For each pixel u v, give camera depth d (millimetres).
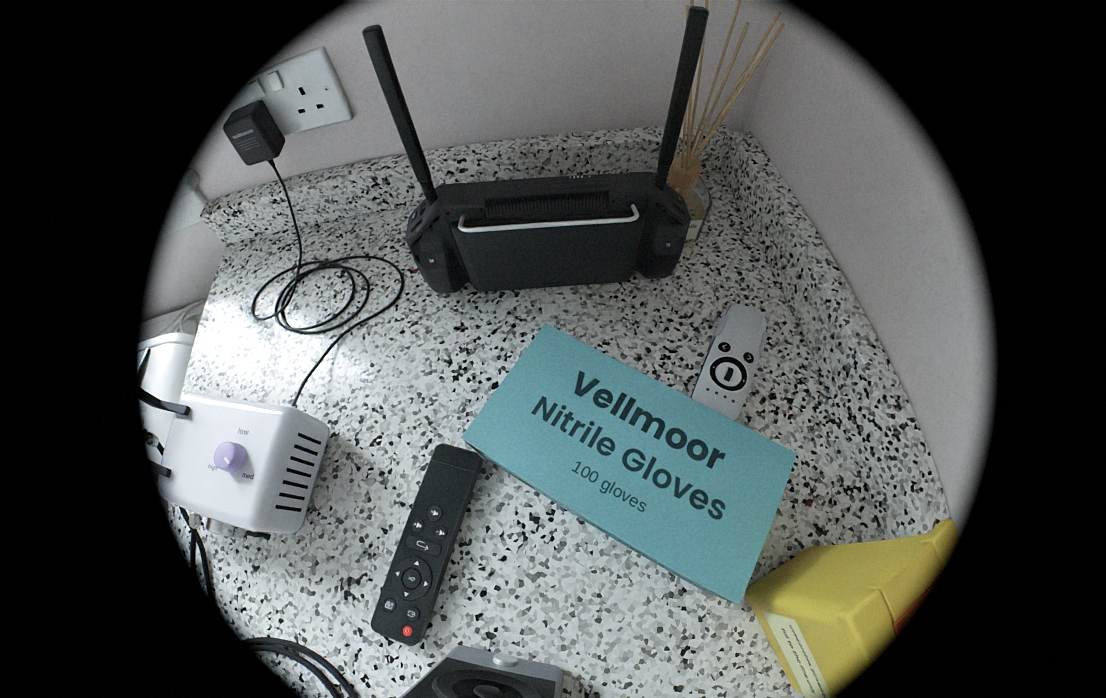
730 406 335
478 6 306
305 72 314
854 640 150
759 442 272
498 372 372
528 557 300
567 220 324
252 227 445
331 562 295
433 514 298
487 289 397
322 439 321
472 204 311
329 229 461
